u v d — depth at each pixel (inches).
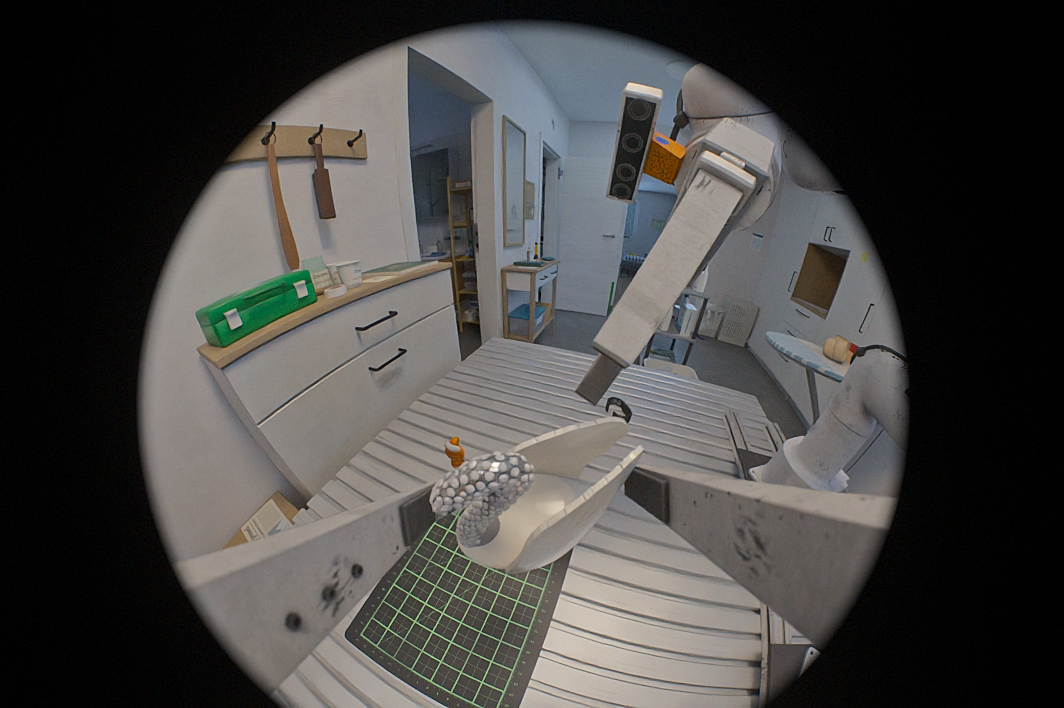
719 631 8.62
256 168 13.30
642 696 6.80
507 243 70.60
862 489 33.50
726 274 107.17
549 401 23.02
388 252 35.05
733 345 112.80
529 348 31.55
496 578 11.37
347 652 7.77
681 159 4.57
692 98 3.82
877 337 32.85
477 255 68.89
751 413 22.22
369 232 30.48
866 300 35.65
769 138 3.44
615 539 13.04
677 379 26.72
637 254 274.58
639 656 8.23
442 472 17.22
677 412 21.95
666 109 61.15
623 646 8.98
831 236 45.91
